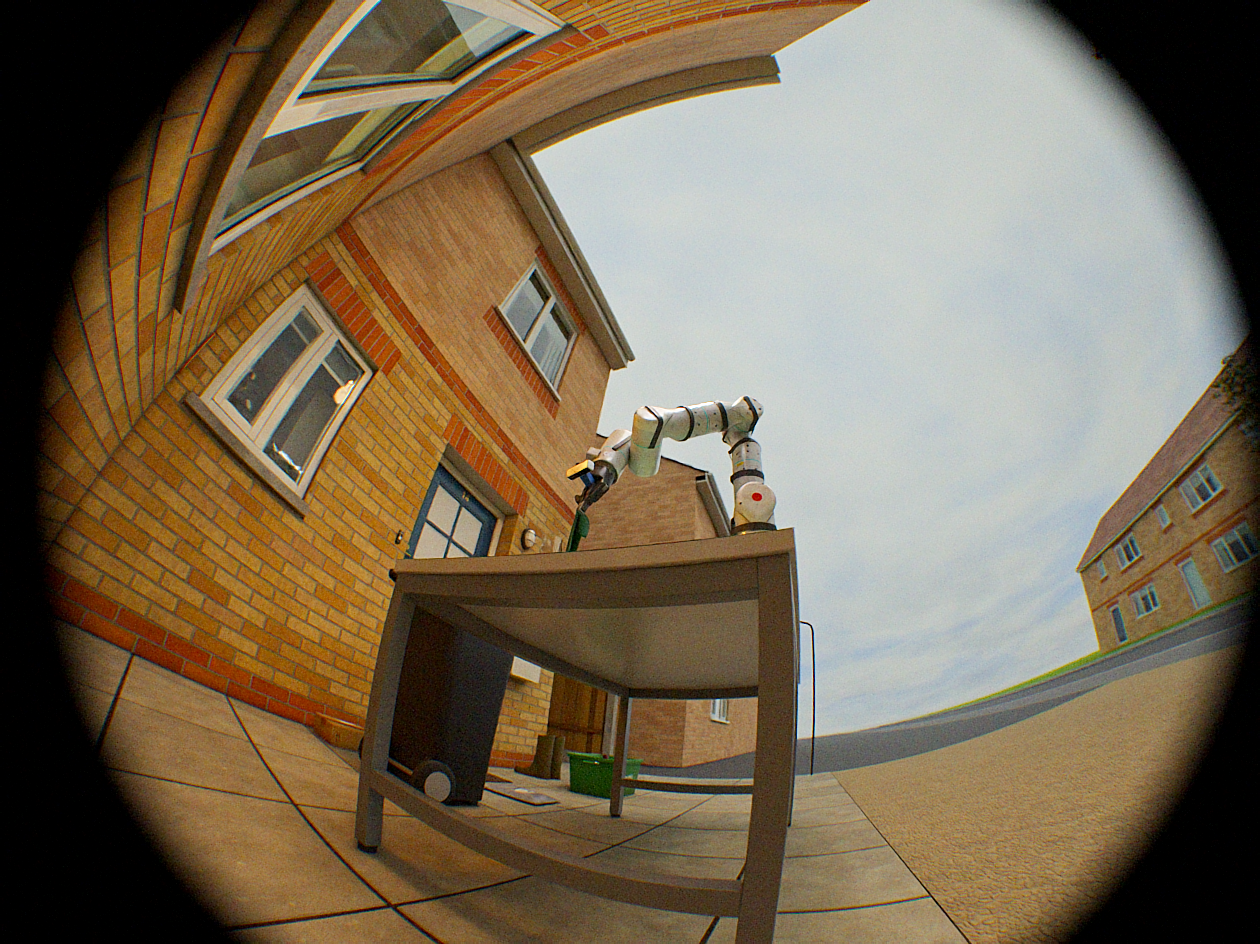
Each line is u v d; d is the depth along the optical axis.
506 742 2.444
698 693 1.640
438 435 2.478
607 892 0.303
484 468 2.915
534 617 0.883
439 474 2.657
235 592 0.936
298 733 0.897
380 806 0.468
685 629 0.847
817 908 0.388
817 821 1.114
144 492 0.557
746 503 1.137
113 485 0.428
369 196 1.416
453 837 0.388
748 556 0.547
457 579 0.711
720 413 1.344
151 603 0.524
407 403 2.218
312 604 1.358
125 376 0.331
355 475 1.780
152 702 0.303
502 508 3.205
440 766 0.944
